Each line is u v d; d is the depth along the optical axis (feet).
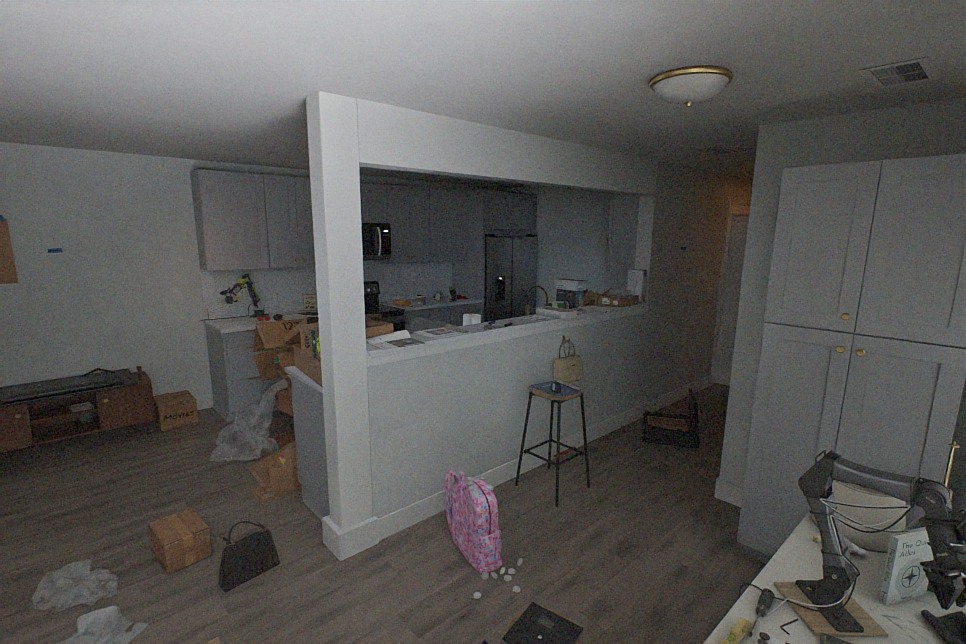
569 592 8.145
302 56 5.975
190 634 7.230
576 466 12.524
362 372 8.681
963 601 3.862
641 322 15.003
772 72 6.400
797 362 7.851
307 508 10.523
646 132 10.310
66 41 5.566
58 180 13.023
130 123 9.911
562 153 11.377
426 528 9.857
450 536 9.607
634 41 5.406
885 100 7.681
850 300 7.213
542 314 12.425
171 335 15.333
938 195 6.390
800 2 4.459
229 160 15.149
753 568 8.772
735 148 12.145
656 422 14.476
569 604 7.883
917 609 4.643
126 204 14.075
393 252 19.021
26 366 13.157
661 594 8.120
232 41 5.518
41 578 8.352
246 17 4.888
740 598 4.766
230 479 11.709
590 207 20.554
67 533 9.585
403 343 9.143
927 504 3.884
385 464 9.324
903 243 6.708
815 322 7.579
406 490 9.767
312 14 4.805
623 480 11.840
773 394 8.176
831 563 4.469
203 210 14.460
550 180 11.240
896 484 4.035
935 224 6.446
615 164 12.847
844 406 7.433
